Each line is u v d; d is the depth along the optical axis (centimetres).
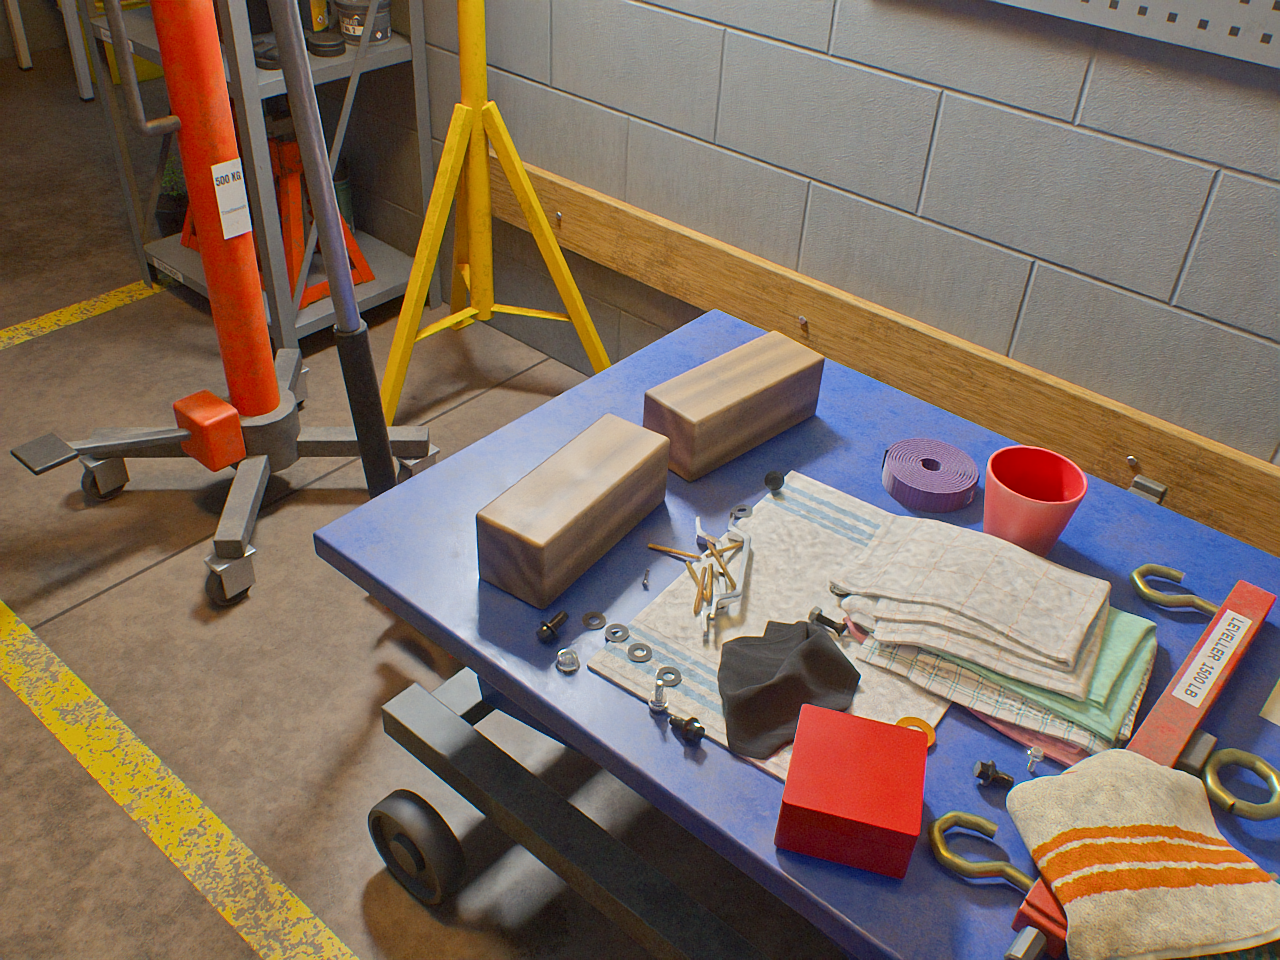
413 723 145.1
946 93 169.3
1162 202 155.7
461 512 131.8
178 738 168.9
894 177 181.2
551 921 148.2
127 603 190.7
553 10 213.1
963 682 111.2
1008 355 181.6
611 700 110.2
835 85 180.9
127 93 161.8
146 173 329.7
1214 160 149.1
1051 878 89.9
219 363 250.9
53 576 195.1
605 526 124.2
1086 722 106.8
